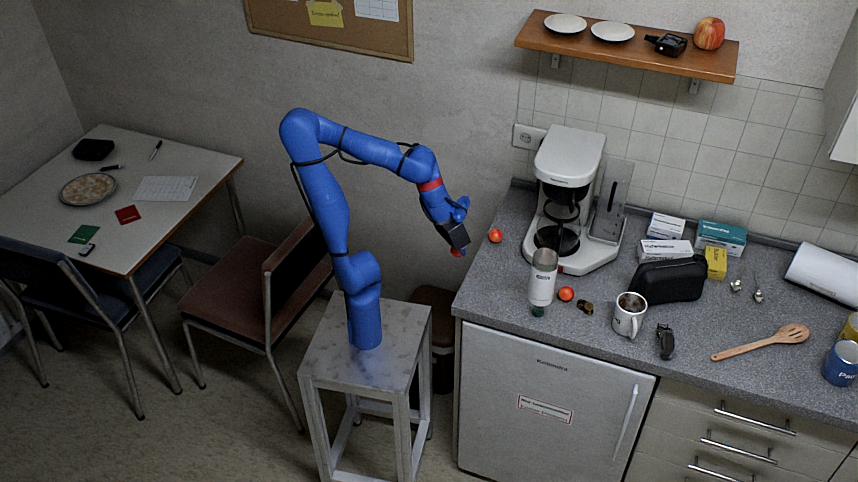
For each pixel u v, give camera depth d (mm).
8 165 2724
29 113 2757
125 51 2629
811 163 1914
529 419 2136
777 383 1736
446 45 2106
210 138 2766
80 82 2839
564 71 2010
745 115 1896
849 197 1936
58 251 2190
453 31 2067
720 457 1981
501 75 2103
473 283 1994
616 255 2051
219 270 2625
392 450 2589
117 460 2556
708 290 1975
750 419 1782
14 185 2771
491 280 2003
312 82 2391
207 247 3260
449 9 2027
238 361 2896
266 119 2585
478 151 2318
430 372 2345
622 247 2108
